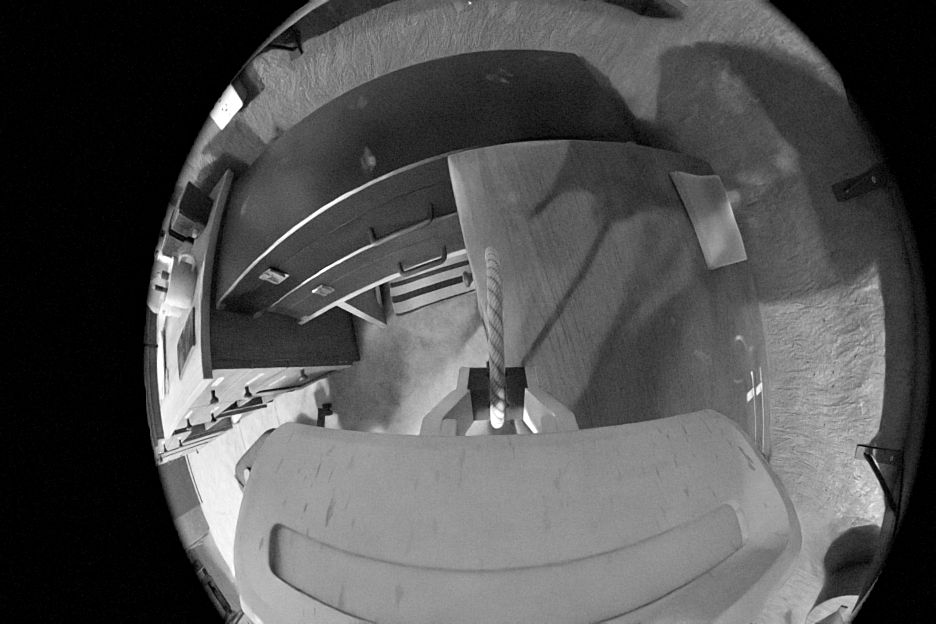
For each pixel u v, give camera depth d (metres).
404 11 0.107
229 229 0.140
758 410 0.298
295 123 0.183
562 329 0.219
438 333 0.944
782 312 0.268
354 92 0.201
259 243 0.175
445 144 0.246
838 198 0.093
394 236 0.319
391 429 0.890
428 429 0.080
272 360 0.343
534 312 0.214
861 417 0.114
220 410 0.280
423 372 0.928
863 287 0.096
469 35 0.225
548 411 0.095
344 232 0.280
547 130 0.278
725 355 0.272
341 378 0.838
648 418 0.239
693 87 0.233
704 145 0.293
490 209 0.206
